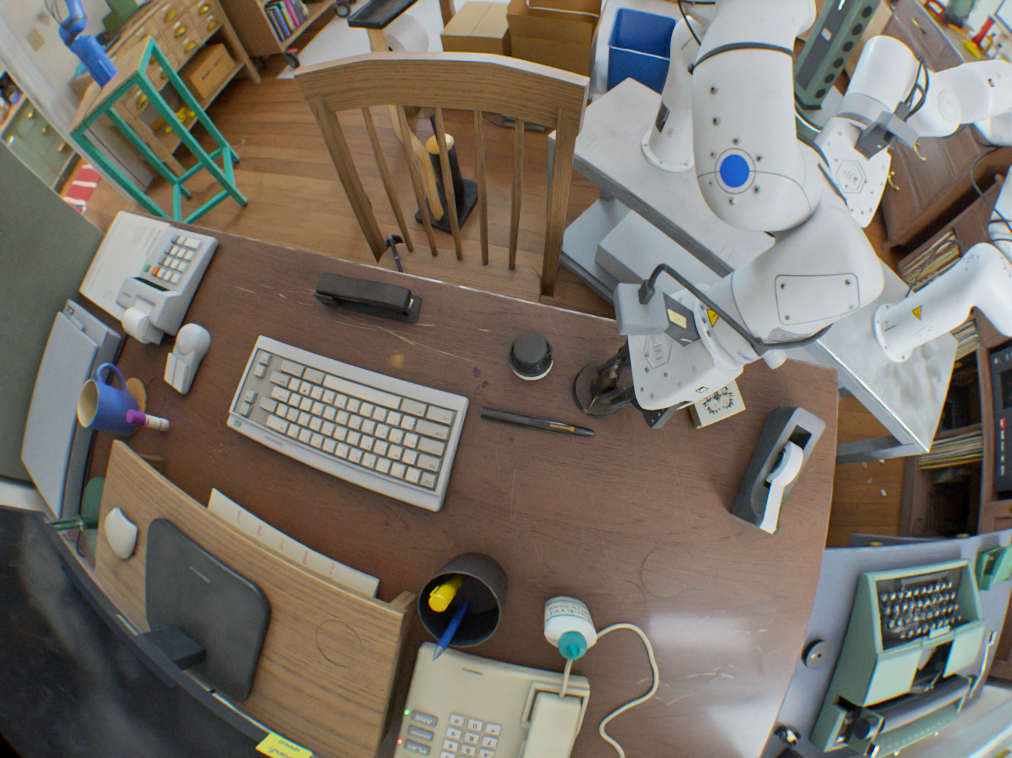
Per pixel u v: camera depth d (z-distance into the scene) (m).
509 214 1.475
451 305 0.530
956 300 0.441
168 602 0.257
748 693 0.316
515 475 0.445
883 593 0.384
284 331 0.514
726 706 0.311
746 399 0.478
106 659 0.101
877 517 1.001
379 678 0.268
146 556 0.277
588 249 1.244
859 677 0.300
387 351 0.504
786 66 0.190
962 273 0.424
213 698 0.152
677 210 0.748
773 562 0.391
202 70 1.514
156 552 0.281
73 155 1.781
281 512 0.414
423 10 2.136
